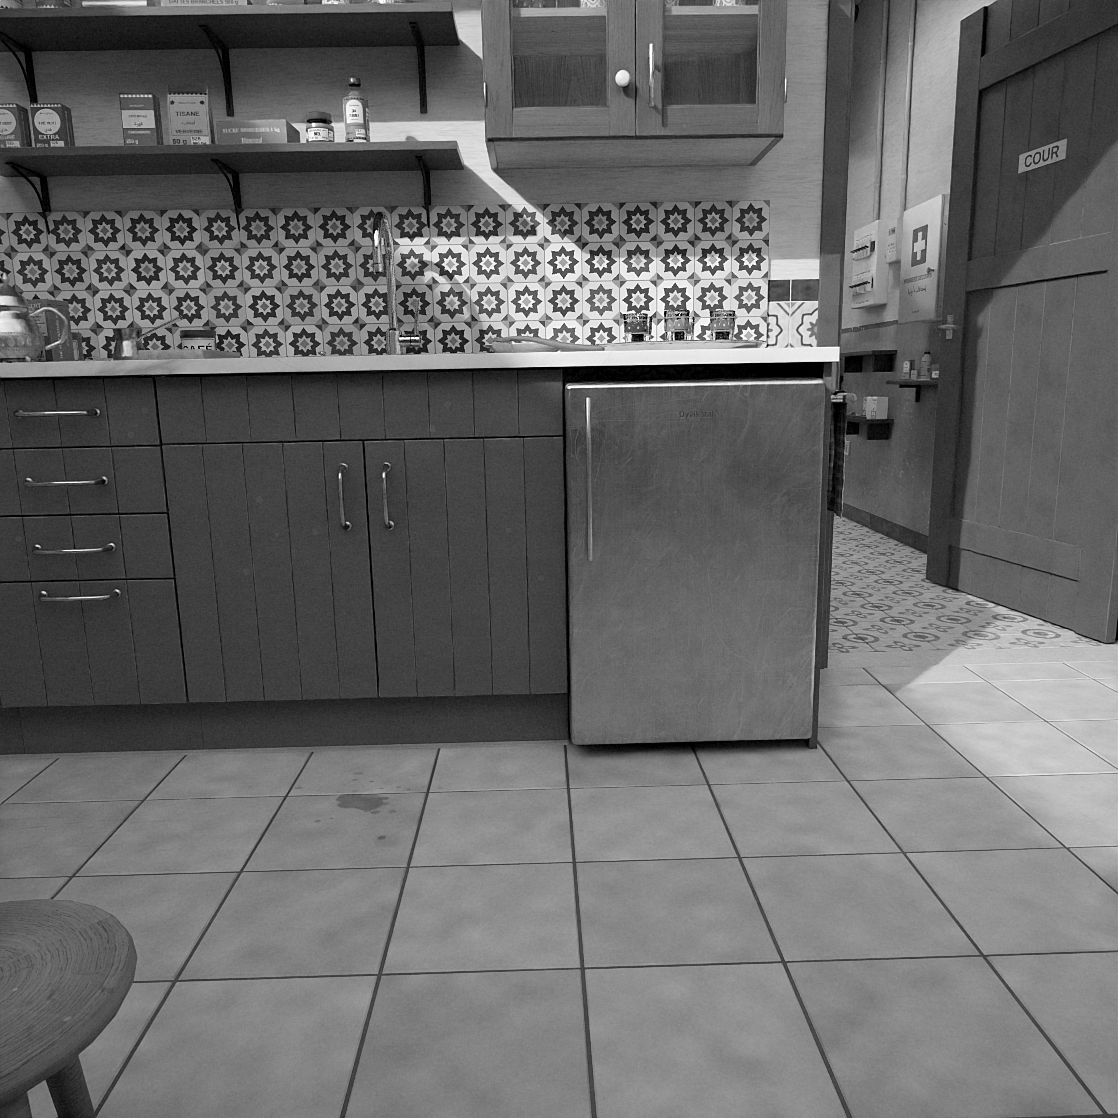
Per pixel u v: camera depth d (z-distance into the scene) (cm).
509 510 197.3
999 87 317.7
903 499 457.7
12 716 210.9
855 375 522.5
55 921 88.9
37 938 86.2
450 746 214.5
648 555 195.9
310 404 191.9
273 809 185.3
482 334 245.3
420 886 156.0
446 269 241.8
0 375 185.5
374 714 212.7
